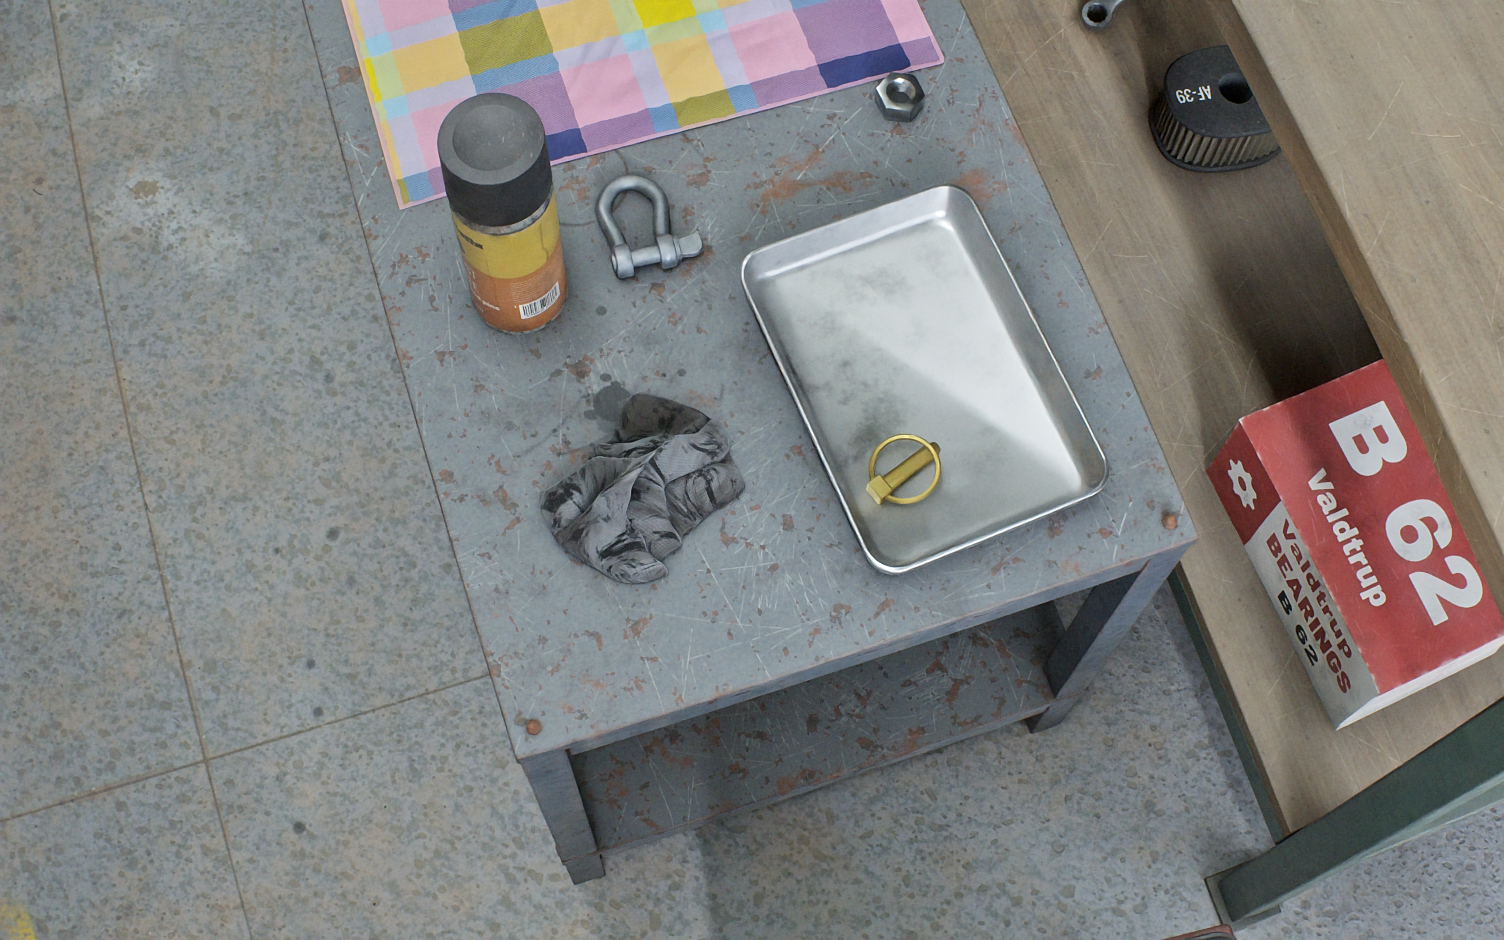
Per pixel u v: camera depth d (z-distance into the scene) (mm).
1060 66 1695
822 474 1242
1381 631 1390
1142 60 1700
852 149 1333
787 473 1241
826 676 1593
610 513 1201
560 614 1202
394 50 1352
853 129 1339
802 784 1558
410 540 1763
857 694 1588
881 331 1277
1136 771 1701
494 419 1249
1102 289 1612
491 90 1341
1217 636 1500
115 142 1914
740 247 1301
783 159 1328
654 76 1349
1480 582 1407
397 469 1789
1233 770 1703
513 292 1215
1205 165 1653
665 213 1295
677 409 1248
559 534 1211
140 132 1919
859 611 1208
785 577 1215
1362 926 1651
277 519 1766
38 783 1663
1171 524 1230
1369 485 1434
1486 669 1495
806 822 1676
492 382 1259
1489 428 962
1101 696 1727
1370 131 1027
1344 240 1016
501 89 1341
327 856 1650
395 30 1359
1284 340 1600
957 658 1602
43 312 1839
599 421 1251
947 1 1383
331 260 1868
